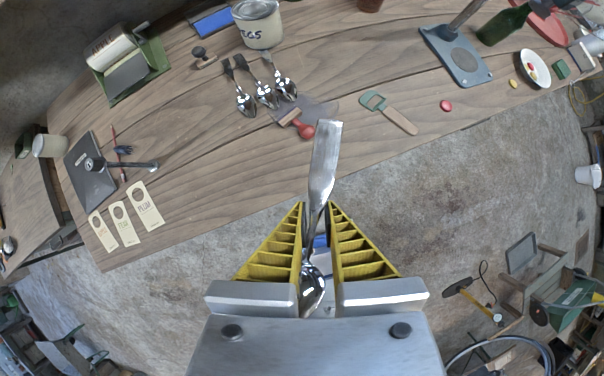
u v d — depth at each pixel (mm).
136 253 500
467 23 387
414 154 1259
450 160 1249
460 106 423
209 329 58
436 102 426
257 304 69
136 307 1488
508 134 1197
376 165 1279
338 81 434
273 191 465
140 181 477
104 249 507
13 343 1074
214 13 410
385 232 1317
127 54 393
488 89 411
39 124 514
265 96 443
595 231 1191
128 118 463
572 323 1325
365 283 74
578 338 1168
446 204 1279
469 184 1257
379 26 410
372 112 438
